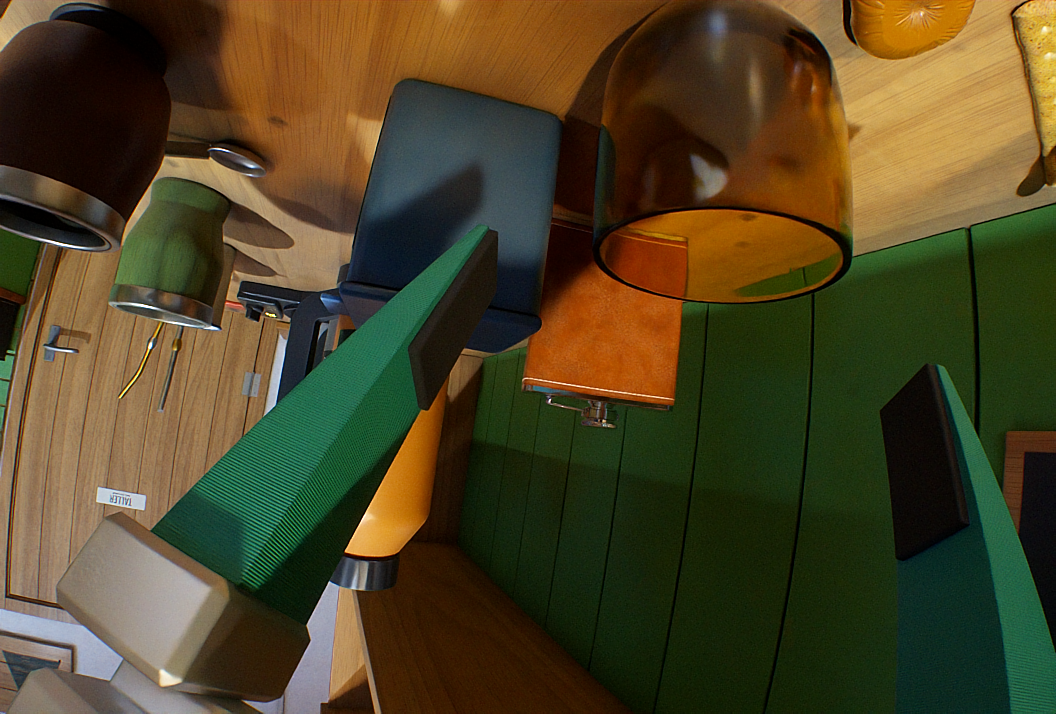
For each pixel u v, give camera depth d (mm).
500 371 896
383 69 186
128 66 148
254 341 1807
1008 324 187
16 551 1381
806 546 279
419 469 320
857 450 260
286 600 54
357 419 61
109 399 1579
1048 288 169
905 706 52
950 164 171
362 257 177
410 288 75
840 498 264
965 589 50
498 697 396
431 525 945
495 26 156
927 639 54
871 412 256
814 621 259
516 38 161
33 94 122
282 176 294
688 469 400
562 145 229
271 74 191
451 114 190
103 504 1538
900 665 57
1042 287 172
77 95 132
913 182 192
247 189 317
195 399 1706
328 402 60
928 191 195
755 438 339
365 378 63
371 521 299
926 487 64
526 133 197
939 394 68
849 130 172
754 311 361
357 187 302
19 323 1438
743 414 354
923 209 211
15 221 162
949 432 63
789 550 290
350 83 196
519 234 192
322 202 330
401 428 77
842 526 259
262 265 515
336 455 58
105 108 141
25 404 1446
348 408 59
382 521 301
